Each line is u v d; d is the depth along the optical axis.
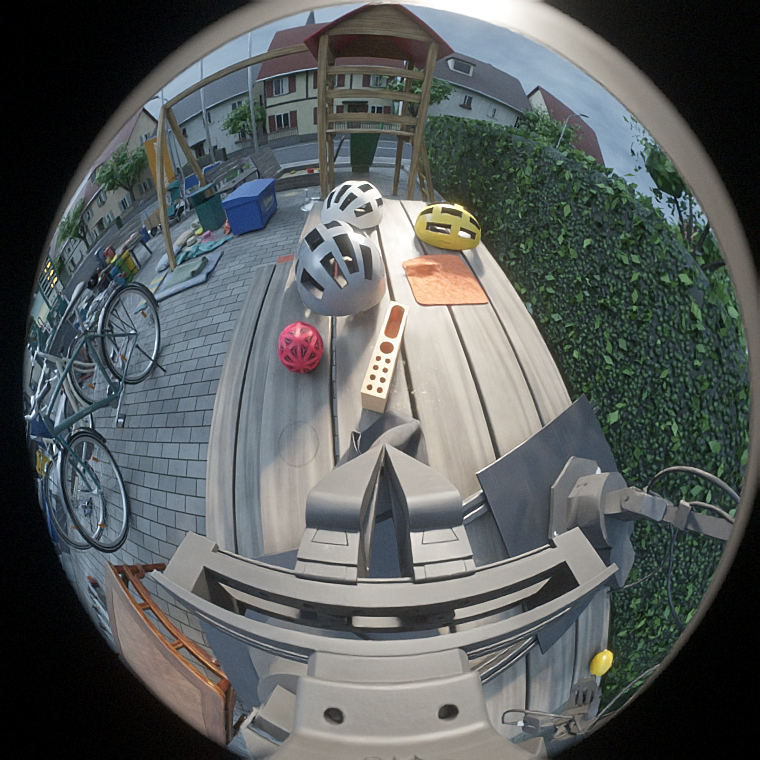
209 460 0.522
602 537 0.182
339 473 0.084
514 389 0.420
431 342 0.448
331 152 2.002
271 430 0.325
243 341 0.743
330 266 0.535
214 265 1.620
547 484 0.296
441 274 0.565
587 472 0.300
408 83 1.271
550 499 0.284
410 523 0.062
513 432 0.375
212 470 0.511
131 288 0.663
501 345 0.473
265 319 0.804
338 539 0.057
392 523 0.256
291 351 0.317
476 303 0.528
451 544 0.056
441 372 0.416
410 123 1.314
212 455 0.532
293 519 0.268
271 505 0.271
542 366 0.463
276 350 0.397
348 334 0.433
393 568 0.228
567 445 0.333
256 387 0.665
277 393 0.357
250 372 0.687
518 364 0.454
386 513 0.290
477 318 0.503
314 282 0.492
